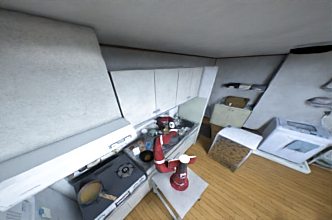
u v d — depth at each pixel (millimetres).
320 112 1715
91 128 630
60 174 463
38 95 416
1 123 377
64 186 1014
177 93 1213
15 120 399
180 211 893
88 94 544
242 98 2584
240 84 2499
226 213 1259
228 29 519
